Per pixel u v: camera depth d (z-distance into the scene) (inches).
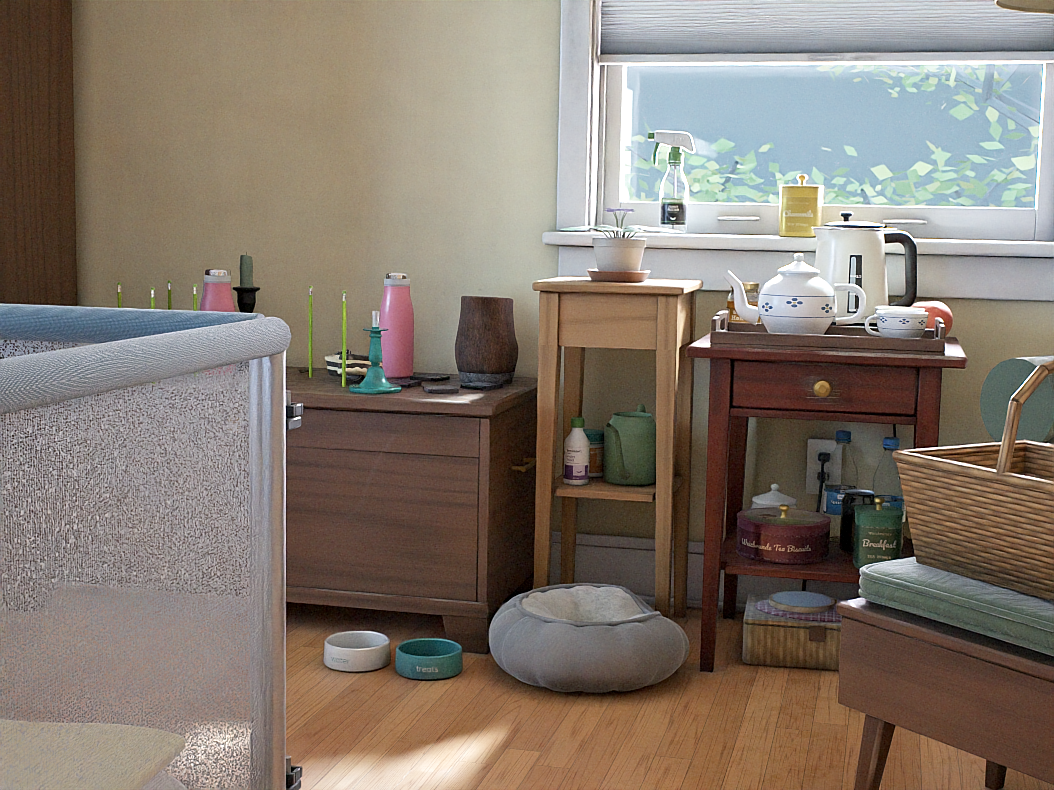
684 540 119.64
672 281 114.25
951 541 74.69
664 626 102.13
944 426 117.91
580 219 122.39
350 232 128.10
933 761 89.65
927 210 119.19
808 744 92.14
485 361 116.96
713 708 98.52
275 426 59.53
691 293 116.84
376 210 127.31
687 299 114.87
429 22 124.31
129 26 130.90
